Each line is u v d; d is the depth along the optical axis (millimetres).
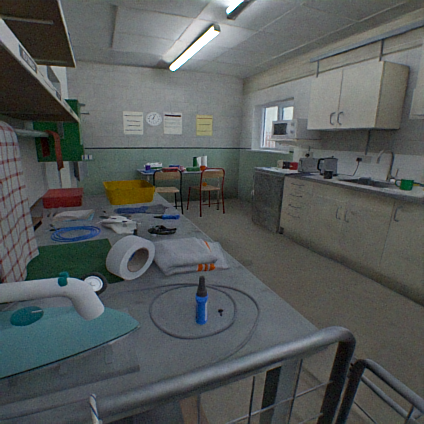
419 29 2053
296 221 2835
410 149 2222
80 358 376
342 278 2159
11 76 370
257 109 4430
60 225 1017
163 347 420
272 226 3179
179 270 658
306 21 2317
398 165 2325
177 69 4094
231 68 3995
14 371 329
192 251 738
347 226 2234
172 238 908
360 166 2686
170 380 260
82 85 3736
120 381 353
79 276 632
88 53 3293
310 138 3031
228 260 747
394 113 2195
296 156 3561
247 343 432
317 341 320
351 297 1885
